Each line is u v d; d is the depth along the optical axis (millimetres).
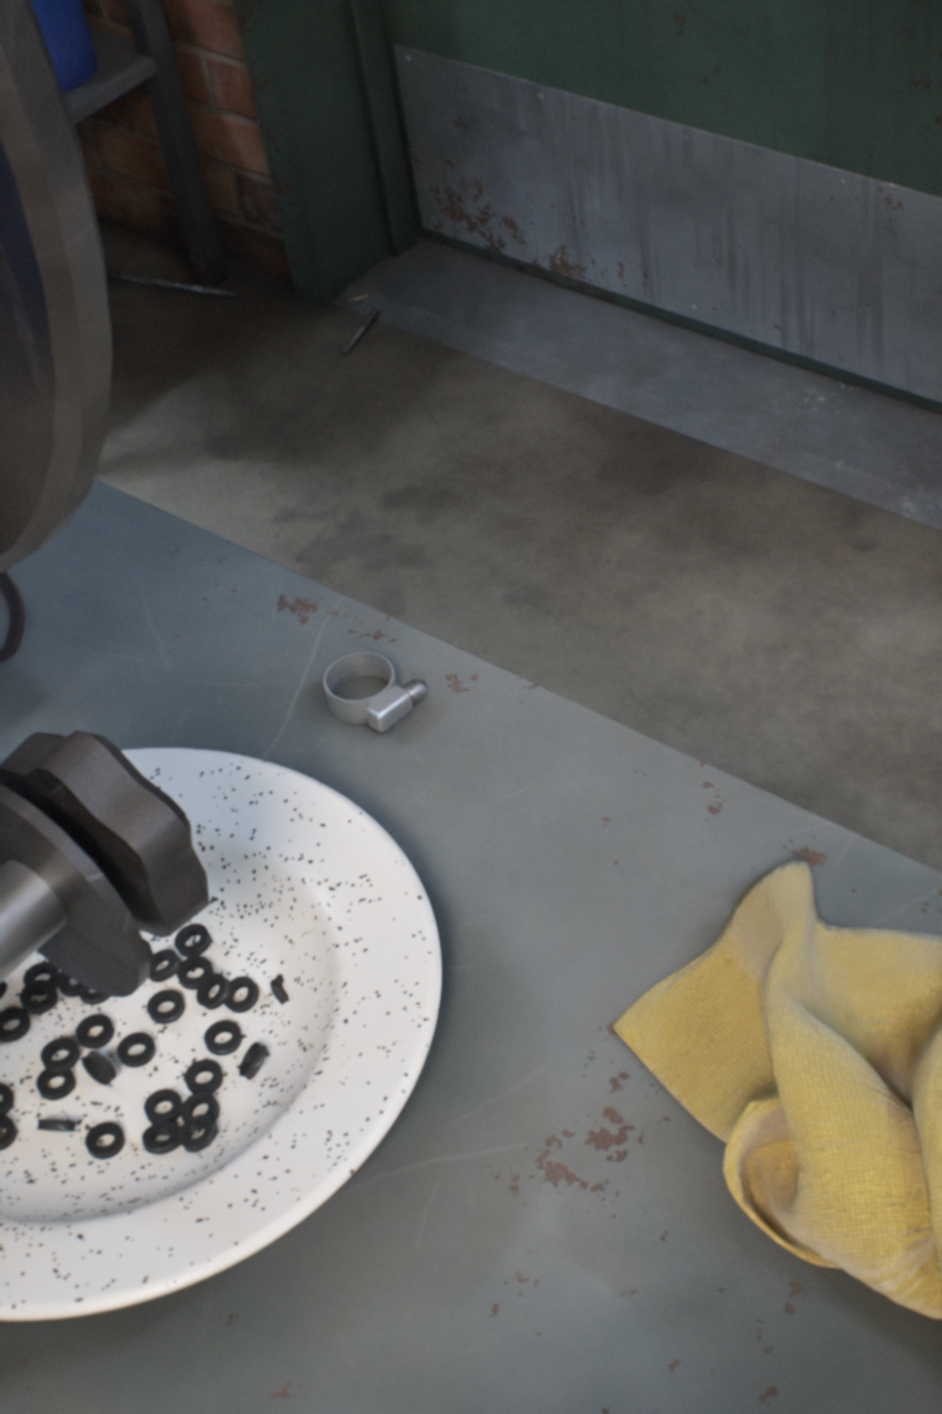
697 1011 697
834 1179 585
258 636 858
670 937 723
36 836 508
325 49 2392
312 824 732
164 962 729
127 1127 681
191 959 723
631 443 2310
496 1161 667
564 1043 696
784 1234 615
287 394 2448
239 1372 624
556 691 2045
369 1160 672
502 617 2130
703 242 2327
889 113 2059
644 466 2279
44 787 525
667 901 735
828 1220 586
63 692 847
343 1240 652
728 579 2133
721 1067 680
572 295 2518
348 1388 617
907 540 2145
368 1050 660
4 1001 724
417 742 804
